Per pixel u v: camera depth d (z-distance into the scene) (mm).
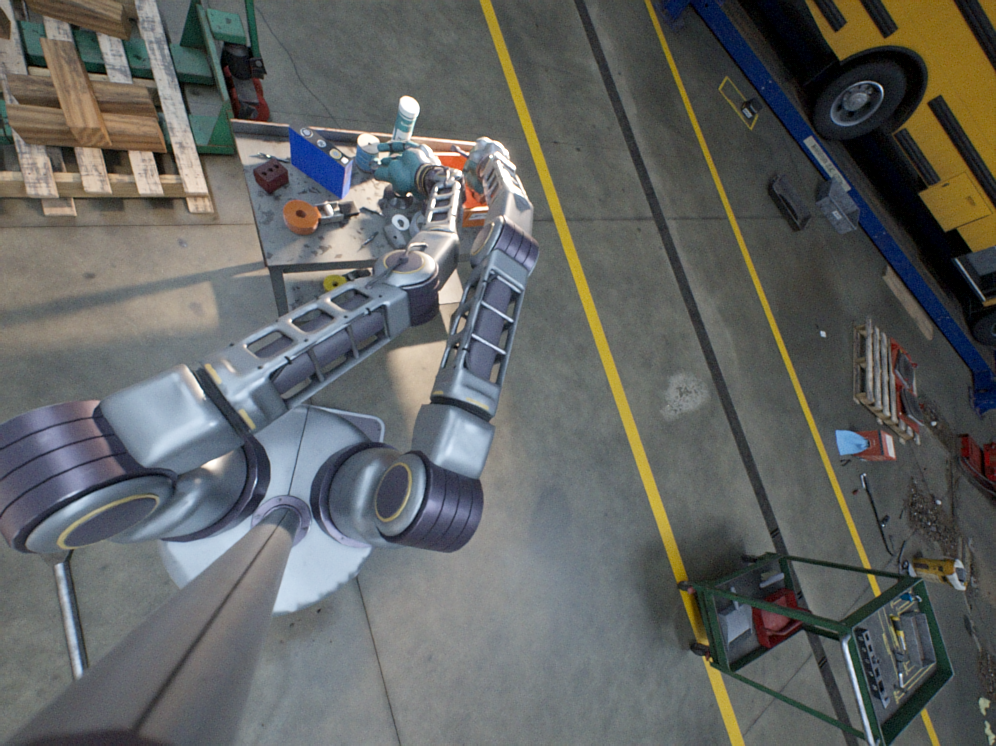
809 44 5217
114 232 1543
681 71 3883
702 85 4012
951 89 3806
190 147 1615
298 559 618
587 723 1939
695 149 3660
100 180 1453
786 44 5375
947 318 5285
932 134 4094
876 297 4757
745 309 3417
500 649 1834
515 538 1993
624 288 2786
